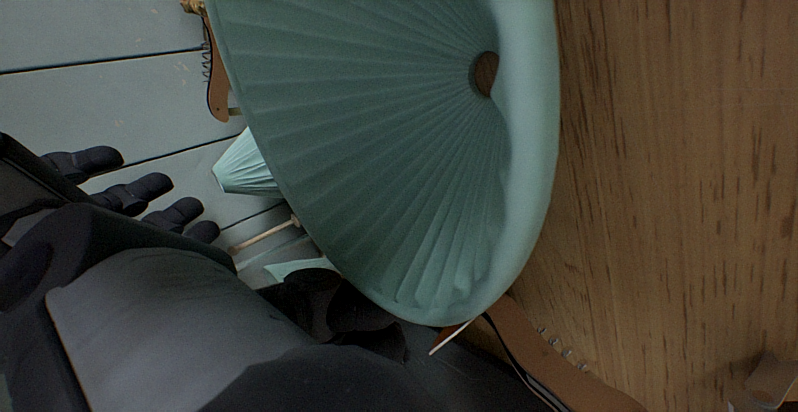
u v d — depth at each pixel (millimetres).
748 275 85
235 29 90
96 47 294
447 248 80
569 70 95
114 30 301
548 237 131
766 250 80
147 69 318
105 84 299
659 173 90
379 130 119
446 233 84
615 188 101
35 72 271
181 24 334
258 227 397
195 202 298
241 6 85
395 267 94
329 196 118
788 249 77
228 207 373
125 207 261
